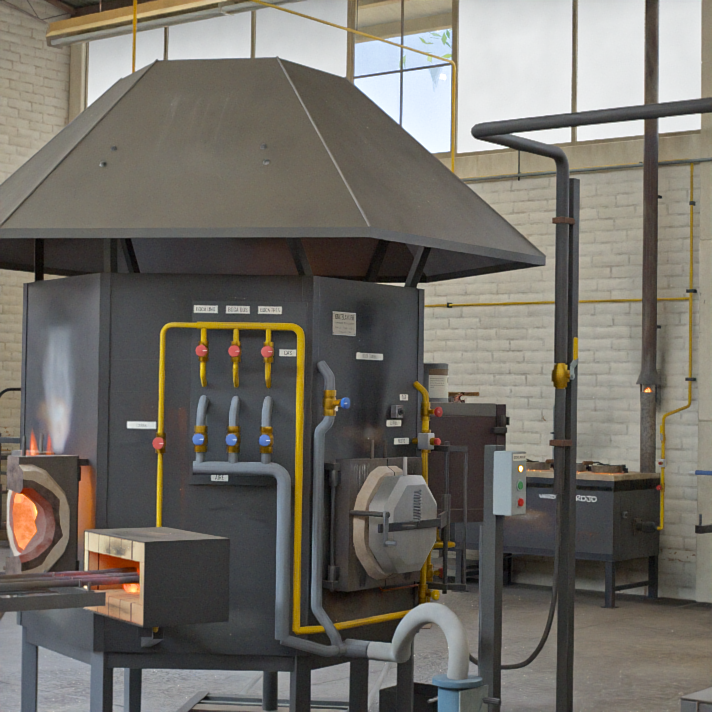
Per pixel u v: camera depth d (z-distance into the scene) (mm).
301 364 4557
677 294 10722
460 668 4012
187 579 4059
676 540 10668
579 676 7592
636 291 10920
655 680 7508
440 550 11647
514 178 11567
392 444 4964
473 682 3992
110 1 14378
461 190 5047
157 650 4602
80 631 4690
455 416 5221
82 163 4618
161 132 4676
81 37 11765
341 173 4434
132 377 4625
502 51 11753
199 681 7301
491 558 4193
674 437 10708
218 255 5983
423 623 4176
